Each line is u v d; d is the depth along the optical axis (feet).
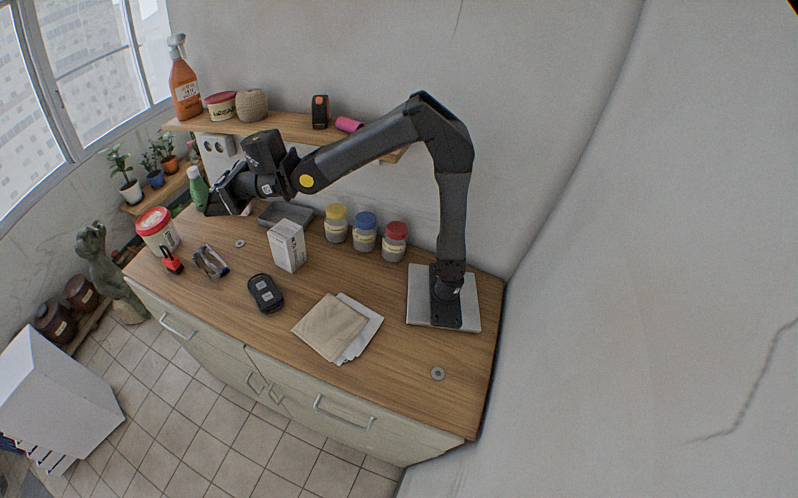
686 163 0.489
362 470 3.940
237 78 1.868
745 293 0.272
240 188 1.651
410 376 1.922
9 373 1.948
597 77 0.988
